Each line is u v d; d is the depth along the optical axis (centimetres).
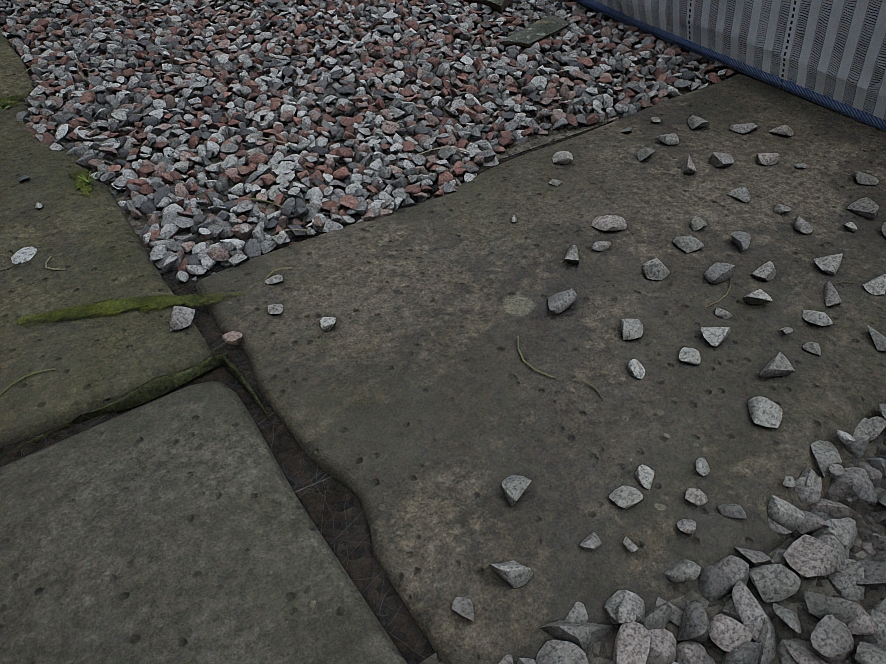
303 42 110.7
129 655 39.6
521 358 57.2
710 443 50.4
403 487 47.9
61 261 67.4
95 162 82.0
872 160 81.0
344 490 49.1
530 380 55.4
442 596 42.1
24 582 43.0
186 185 78.0
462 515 46.2
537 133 88.5
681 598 42.9
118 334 59.6
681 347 57.9
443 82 97.7
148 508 46.8
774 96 94.3
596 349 58.0
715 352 57.4
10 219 72.9
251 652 39.7
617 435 51.0
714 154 79.4
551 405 53.4
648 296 62.9
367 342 58.8
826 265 64.6
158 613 41.4
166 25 117.2
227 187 79.8
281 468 50.5
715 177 78.3
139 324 60.5
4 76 101.1
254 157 82.8
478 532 45.2
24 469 49.5
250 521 46.0
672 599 42.9
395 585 43.4
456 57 106.1
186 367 57.3
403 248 68.7
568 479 48.2
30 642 40.3
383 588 43.6
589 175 78.9
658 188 76.7
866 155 81.9
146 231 72.8
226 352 59.6
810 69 95.1
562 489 47.6
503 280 64.8
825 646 39.2
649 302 62.3
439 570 43.3
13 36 113.7
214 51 108.7
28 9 123.7
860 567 43.2
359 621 41.1
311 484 49.5
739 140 85.0
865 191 76.0
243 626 40.8
